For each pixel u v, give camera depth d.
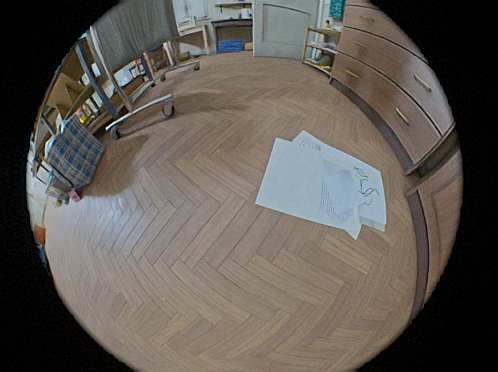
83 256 0.158
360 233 0.219
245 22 1.012
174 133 0.402
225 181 0.302
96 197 0.290
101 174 0.346
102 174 0.345
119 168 0.348
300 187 0.286
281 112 0.432
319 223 0.245
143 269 0.197
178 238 0.241
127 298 0.142
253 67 0.801
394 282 0.109
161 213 0.268
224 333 0.134
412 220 0.184
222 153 0.343
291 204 0.269
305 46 0.808
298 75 0.715
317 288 0.177
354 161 0.319
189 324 0.140
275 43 0.946
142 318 0.120
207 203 0.278
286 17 0.572
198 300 0.176
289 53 1.073
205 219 0.261
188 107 0.487
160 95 0.645
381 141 0.380
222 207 0.273
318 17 0.447
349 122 0.425
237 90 0.540
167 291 0.179
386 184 0.273
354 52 0.289
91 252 0.181
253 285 0.195
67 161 0.163
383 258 0.168
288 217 0.257
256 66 0.822
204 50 1.765
